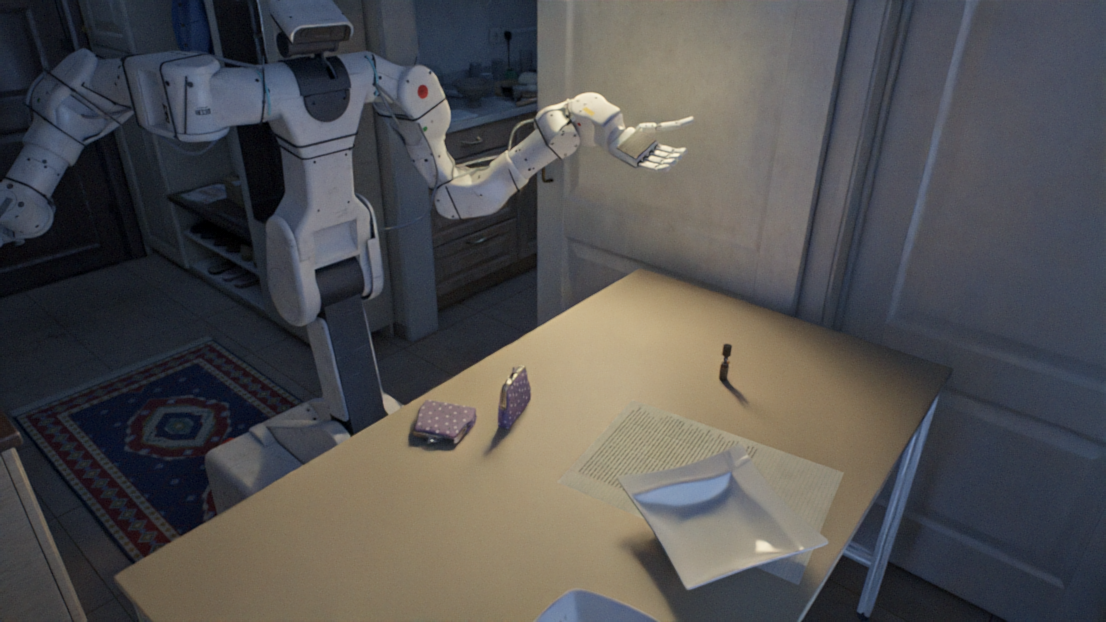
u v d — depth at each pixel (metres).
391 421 1.433
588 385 1.549
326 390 1.782
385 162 2.923
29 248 3.650
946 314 1.794
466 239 3.424
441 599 1.058
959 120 1.631
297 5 1.354
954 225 1.711
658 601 1.058
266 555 1.129
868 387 1.549
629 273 2.206
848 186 1.726
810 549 1.079
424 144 1.649
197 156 3.632
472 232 3.445
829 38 1.590
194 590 1.069
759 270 1.905
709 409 1.476
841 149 1.698
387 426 1.419
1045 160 1.548
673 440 1.386
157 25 3.313
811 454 1.353
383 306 3.201
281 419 2.113
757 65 1.719
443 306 3.538
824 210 1.776
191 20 3.230
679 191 1.985
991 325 1.734
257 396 2.870
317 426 1.810
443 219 3.278
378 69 1.510
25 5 3.334
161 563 1.114
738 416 1.455
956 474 1.919
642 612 0.995
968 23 1.558
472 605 1.049
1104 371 1.614
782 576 1.099
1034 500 1.810
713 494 1.223
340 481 1.279
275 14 1.346
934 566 2.053
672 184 1.992
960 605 2.020
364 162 2.889
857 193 1.768
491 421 1.435
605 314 1.830
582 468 1.313
